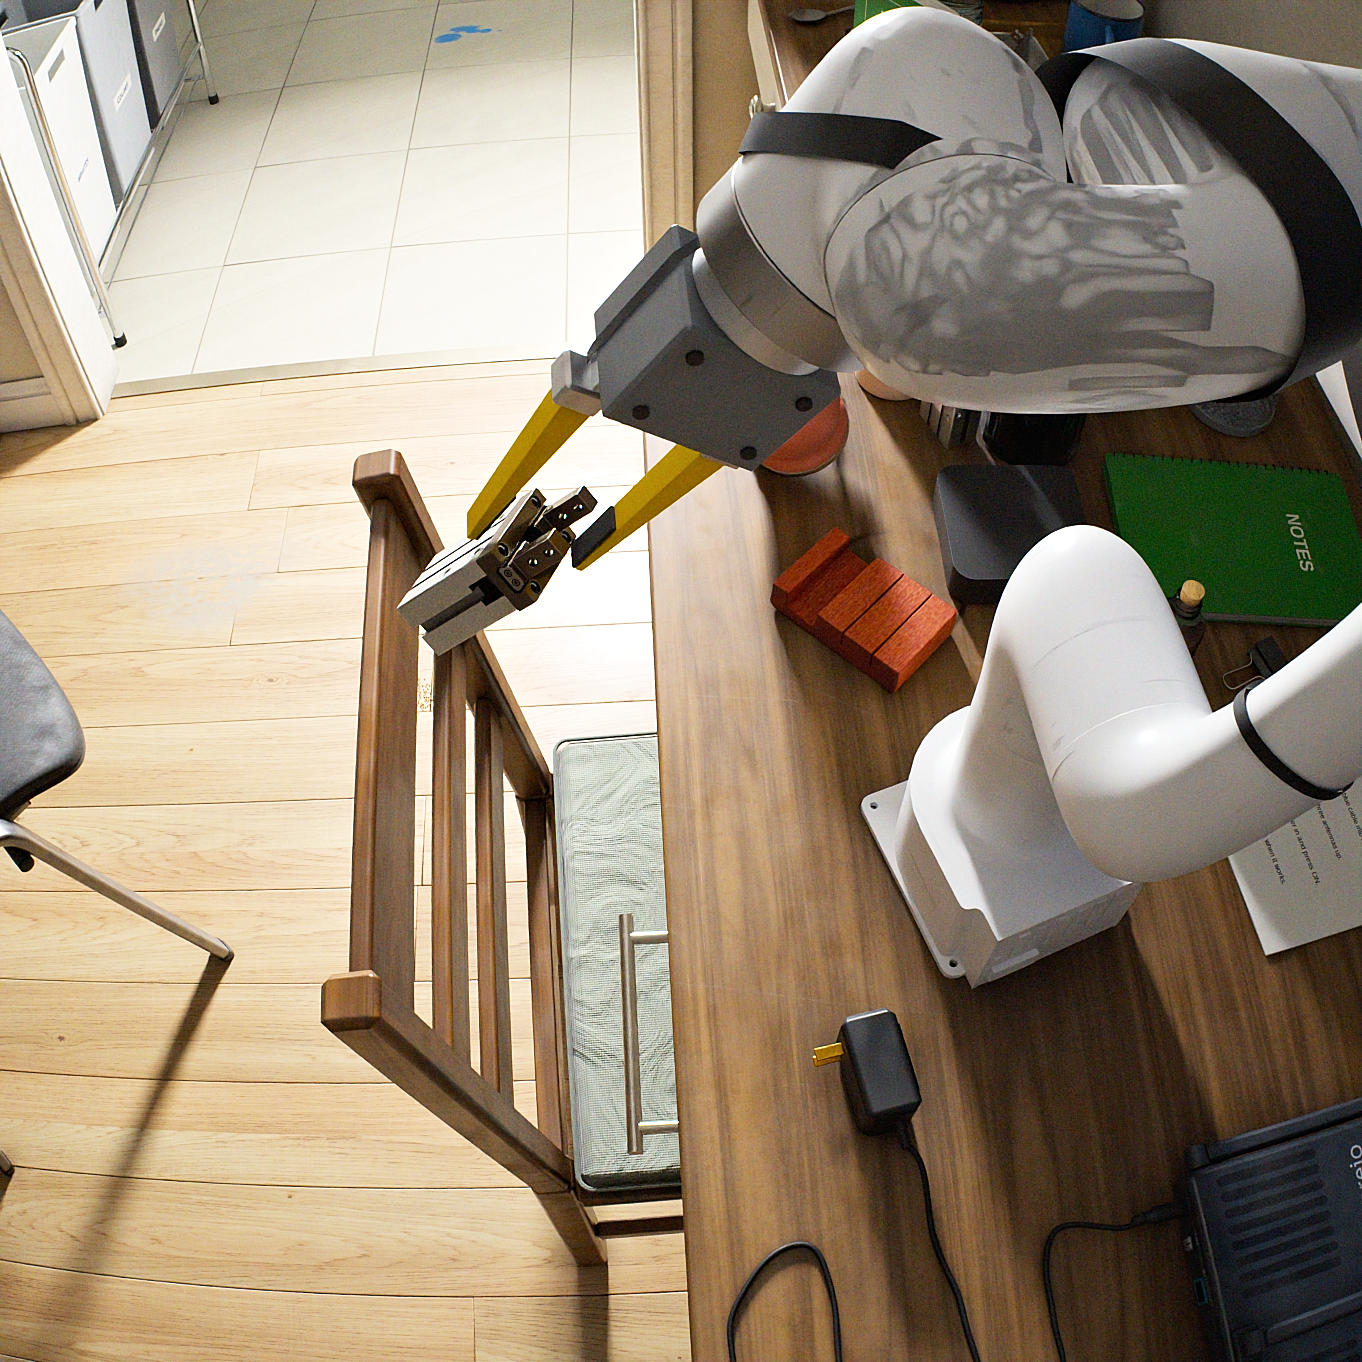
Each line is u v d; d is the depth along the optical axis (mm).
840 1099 717
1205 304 323
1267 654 861
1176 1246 659
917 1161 670
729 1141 704
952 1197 683
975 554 894
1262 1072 714
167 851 1630
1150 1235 664
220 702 1758
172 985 1527
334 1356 1282
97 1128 1419
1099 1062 723
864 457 983
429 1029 707
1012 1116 708
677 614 903
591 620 1828
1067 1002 745
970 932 725
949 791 732
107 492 1982
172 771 1697
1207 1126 698
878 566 892
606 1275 1343
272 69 2716
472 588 521
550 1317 1315
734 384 424
